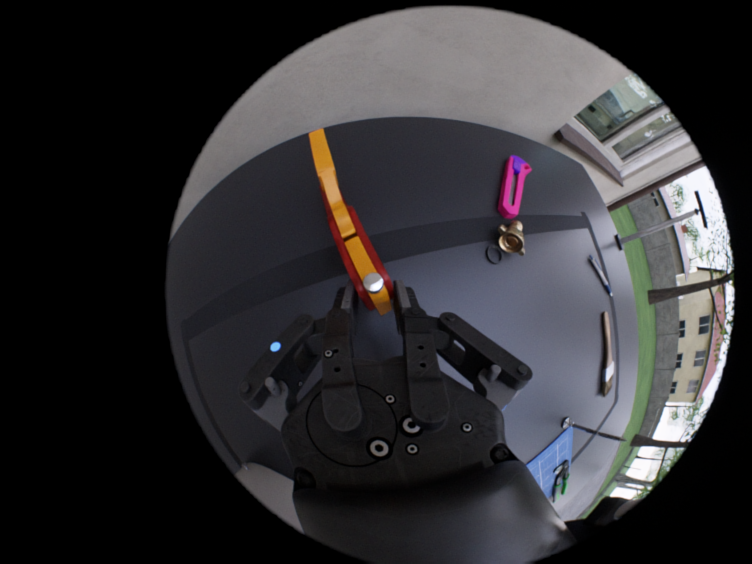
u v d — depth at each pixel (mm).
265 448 70
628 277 447
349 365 55
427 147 220
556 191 320
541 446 205
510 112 319
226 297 94
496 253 224
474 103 280
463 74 182
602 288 327
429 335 79
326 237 156
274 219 133
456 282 198
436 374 61
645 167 578
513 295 222
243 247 111
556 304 250
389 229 182
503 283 220
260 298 119
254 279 117
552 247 270
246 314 107
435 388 53
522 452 191
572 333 257
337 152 170
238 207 105
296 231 144
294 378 56
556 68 120
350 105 188
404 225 188
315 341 74
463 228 213
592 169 691
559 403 228
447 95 243
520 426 197
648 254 4456
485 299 207
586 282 297
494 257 221
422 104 257
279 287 130
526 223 255
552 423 218
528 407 206
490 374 75
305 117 153
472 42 86
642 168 613
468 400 60
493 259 220
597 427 277
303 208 149
